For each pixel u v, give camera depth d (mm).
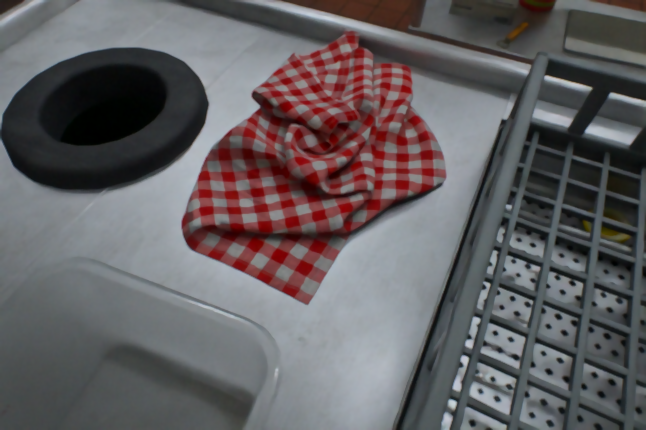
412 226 431
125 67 561
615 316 453
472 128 514
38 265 407
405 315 376
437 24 1760
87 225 434
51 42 624
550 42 1681
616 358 427
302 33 632
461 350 261
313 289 390
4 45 616
